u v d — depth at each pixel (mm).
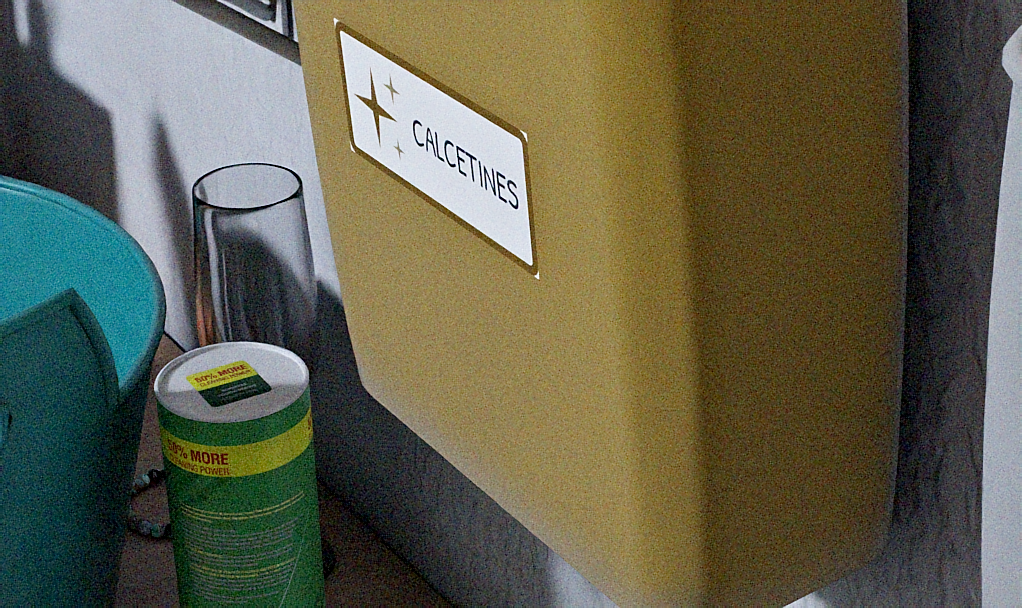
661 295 629
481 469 771
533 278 679
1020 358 503
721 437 655
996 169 657
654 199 613
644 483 667
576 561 730
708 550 675
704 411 646
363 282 804
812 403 672
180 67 1205
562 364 683
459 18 661
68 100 1386
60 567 942
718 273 628
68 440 898
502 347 718
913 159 689
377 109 725
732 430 658
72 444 902
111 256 1071
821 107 624
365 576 1107
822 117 626
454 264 728
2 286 1136
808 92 620
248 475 917
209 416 904
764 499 679
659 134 602
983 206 667
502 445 747
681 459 658
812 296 652
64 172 1433
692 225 615
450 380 766
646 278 628
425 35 685
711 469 658
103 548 980
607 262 634
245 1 1050
